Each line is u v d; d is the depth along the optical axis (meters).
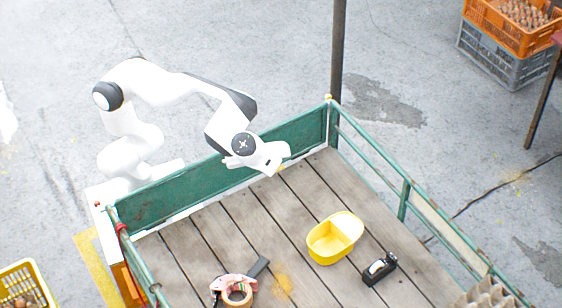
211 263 2.359
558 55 2.996
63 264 3.067
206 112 3.711
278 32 4.165
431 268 2.322
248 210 2.511
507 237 3.112
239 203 2.533
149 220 2.436
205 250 2.396
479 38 3.810
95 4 4.424
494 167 3.403
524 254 3.045
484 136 3.548
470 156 3.456
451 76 3.868
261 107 3.727
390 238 2.412
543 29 3.503
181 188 2.420
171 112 3.718
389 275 2.310
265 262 2.306
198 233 2.446
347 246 2.302
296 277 2.314
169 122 3.667
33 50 4.118
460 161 3.435
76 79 3.924
